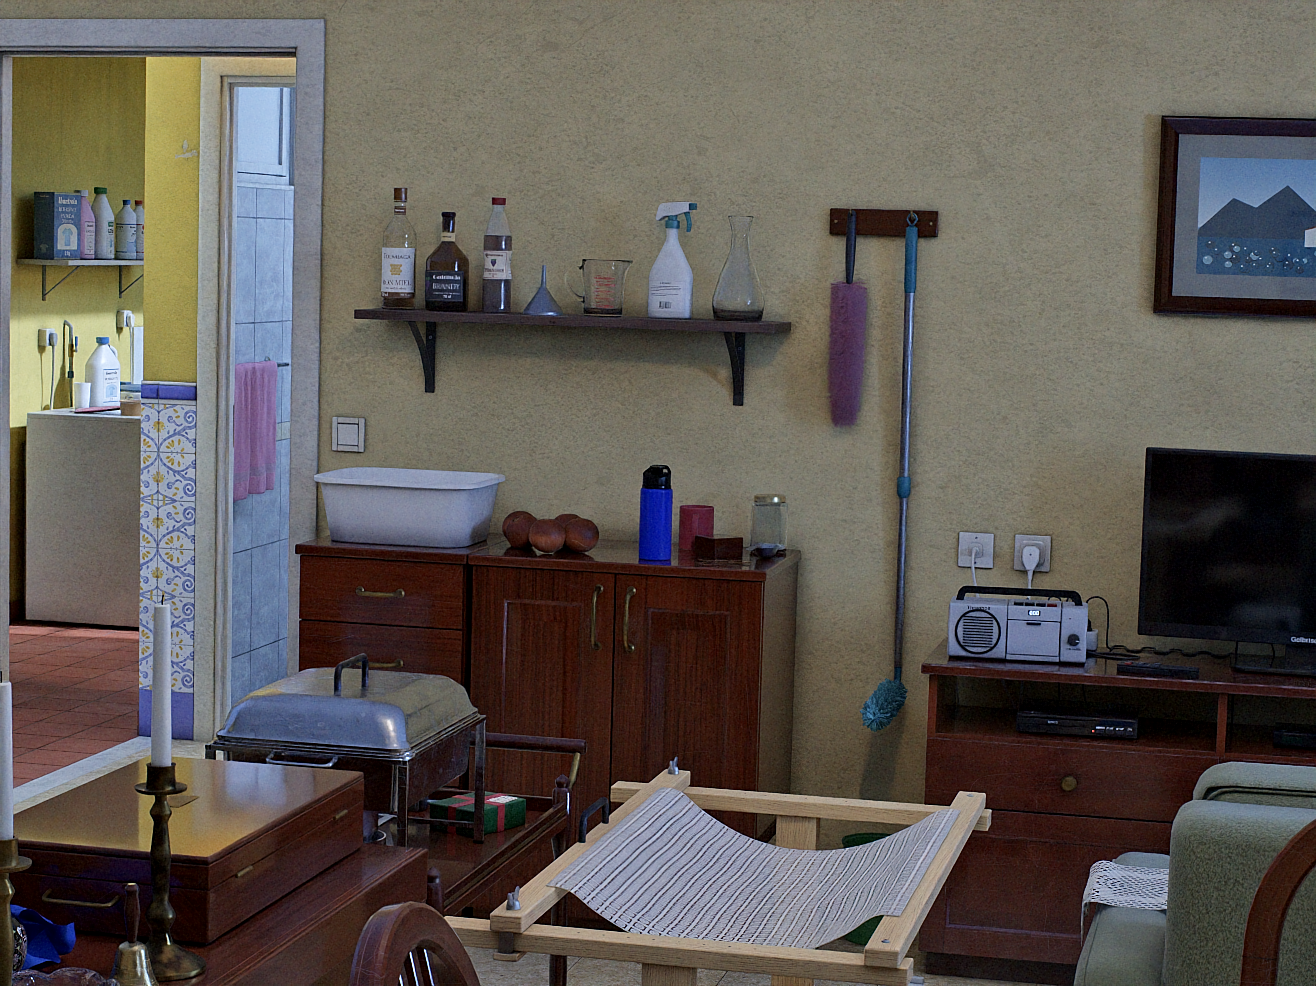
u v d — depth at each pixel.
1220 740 5.390
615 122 6.006
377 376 6.199
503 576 5.710
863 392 5.924
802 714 6.024
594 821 5.709
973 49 5.796
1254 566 5.528
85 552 10.163
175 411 7.894
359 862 3.111
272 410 8.508
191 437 7.889
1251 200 5.664
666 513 5.686
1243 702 5.781
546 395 6.103
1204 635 5.572
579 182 6.039
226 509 7.919
